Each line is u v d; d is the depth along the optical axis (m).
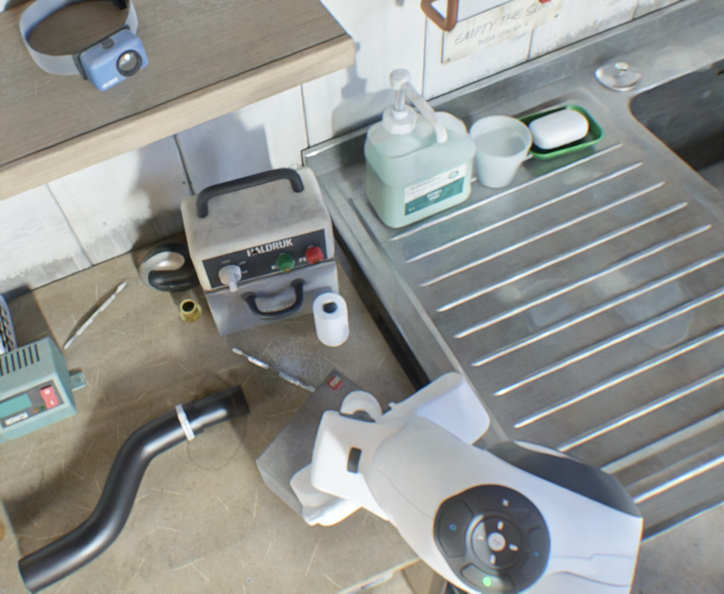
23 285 1.152
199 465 0.924
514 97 1.206
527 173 1.109
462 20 1.063
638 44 1.219
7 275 1.122
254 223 0.896
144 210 1.123
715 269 0.947
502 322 0.958
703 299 0.921
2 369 0.988
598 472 0.499
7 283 1.135
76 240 1.121
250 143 1.097
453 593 1.511
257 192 0.928
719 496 1.359
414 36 1.054
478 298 0.988
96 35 0.738
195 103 0.646
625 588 0.478
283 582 0.817
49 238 1.095
